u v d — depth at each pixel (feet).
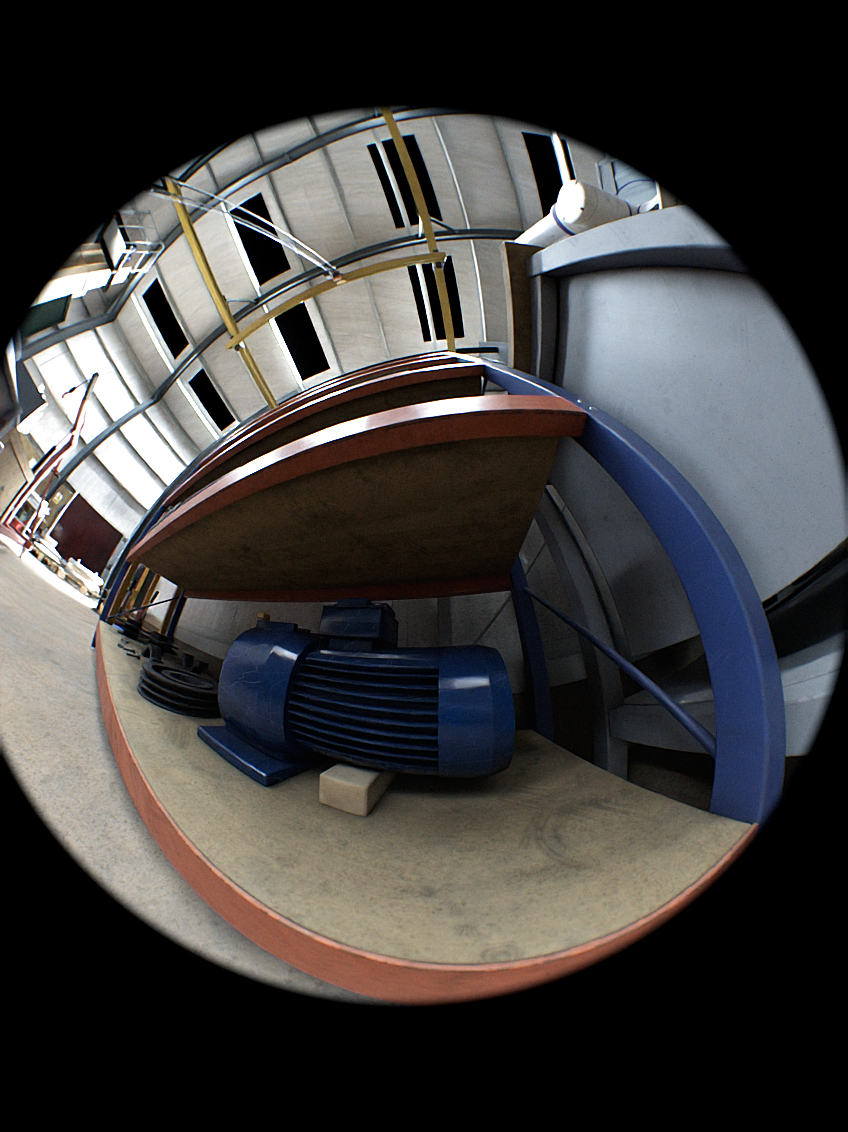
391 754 0.428
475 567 1.521
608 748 0.492
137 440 8.959
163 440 12.451
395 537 1.232
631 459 0.314
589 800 0.179
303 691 0.587
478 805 0.330
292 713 0.513
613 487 0.773
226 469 2.040
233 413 15.624
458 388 1.434
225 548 1.375
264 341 10.783
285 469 0.679
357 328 11.901
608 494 0.827
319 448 0.618
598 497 0.922
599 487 0.894
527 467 0.767
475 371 1.210
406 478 0.866
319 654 0.699
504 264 0.417
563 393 0.550
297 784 0.390
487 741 0.383
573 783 0.287
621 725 0.481
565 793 0.257
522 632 1.327
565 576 1.210
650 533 0.559
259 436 1.645
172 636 2.223
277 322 9.647
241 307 6.891
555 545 1.324
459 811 0.314
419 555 1.396
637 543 0.653
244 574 1.792
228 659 0.625
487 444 0.702
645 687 0.293
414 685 0.559
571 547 1.237
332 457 0.650
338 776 0.387
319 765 0.571
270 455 0.737
